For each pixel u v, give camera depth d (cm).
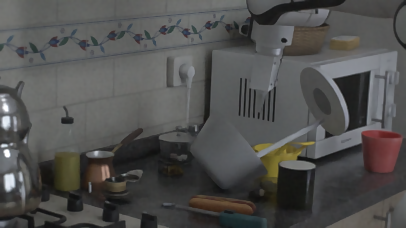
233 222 198.7
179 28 261.6
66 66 228.7
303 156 256.6
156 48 254.9
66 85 229.7
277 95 258.8
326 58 261.4
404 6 158.8
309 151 255.1
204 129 223.7
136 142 251.6
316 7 178.8
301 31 260.6
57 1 223.1
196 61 270.2
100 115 241.1
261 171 222.2
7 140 184.1
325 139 257.3
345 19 307.0
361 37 304.5
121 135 248.9
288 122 257.9
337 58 262.7
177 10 259.7
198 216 206.2
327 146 258.7
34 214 200.7
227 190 226.9
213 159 219.3
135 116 252.3
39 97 223.1
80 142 236.8
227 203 206.5
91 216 201.0
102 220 198.6
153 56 254.4
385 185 237.0
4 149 184.7
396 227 159.5
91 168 222.9
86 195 218.3
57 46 225.3
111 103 243.8
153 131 259.4
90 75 235.9
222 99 270.1
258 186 231.3
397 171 250.4
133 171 234.8
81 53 232.2
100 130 242.0
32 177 187.5
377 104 279.9
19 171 184.9
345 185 235.1
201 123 276.7
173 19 258.9
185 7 262.3
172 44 260.2
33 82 220.8
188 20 264.4
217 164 219.2
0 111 182.7
